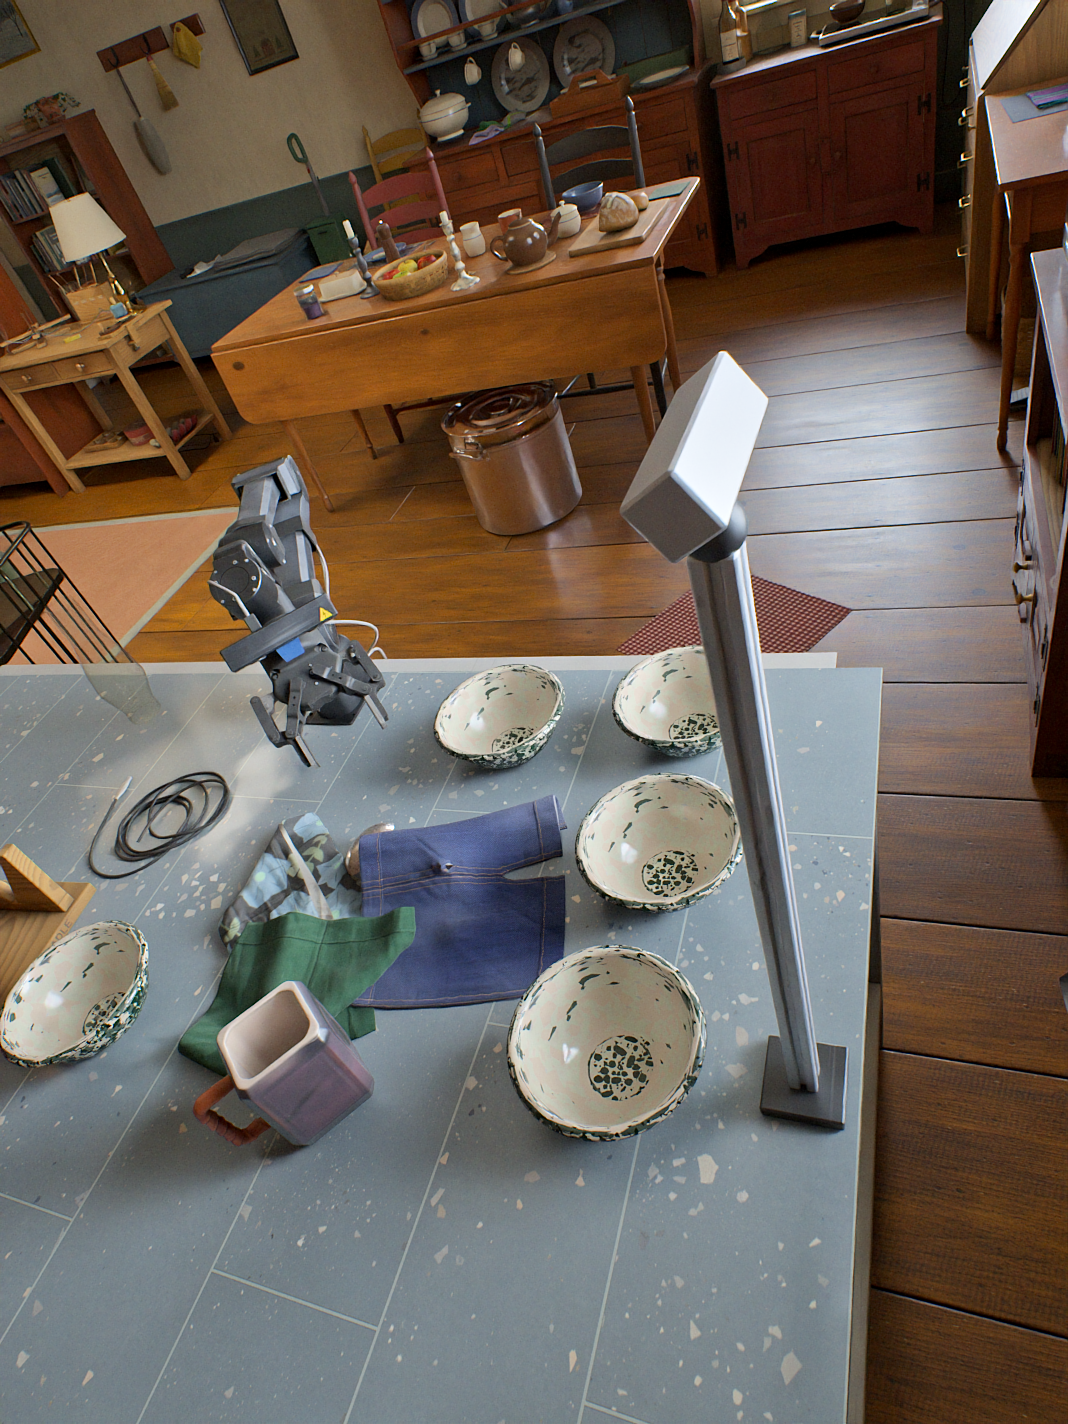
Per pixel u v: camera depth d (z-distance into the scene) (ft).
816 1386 1.730
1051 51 8.602
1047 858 5.334
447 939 2.743
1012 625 6.844
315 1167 2.348
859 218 13.431
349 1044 2.432
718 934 2.525
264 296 17.211
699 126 13.212
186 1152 2.487
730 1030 2.307
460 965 2.676
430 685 3.804
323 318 9.977
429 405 12.569
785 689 3.179
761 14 13.109
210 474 14.420
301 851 3.224
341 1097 2.348
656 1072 2.275
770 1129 2.101
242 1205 2.327
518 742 3.363
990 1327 3.808
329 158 16.551
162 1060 2.744
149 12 15.686
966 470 8.539
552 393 9.555
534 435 9.296
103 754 4.128
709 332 12.901
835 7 12.454
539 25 13.358
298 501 4.026
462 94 15.066
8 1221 2.484
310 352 10.021
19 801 4.035
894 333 11.171
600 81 13.297
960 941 5.109
